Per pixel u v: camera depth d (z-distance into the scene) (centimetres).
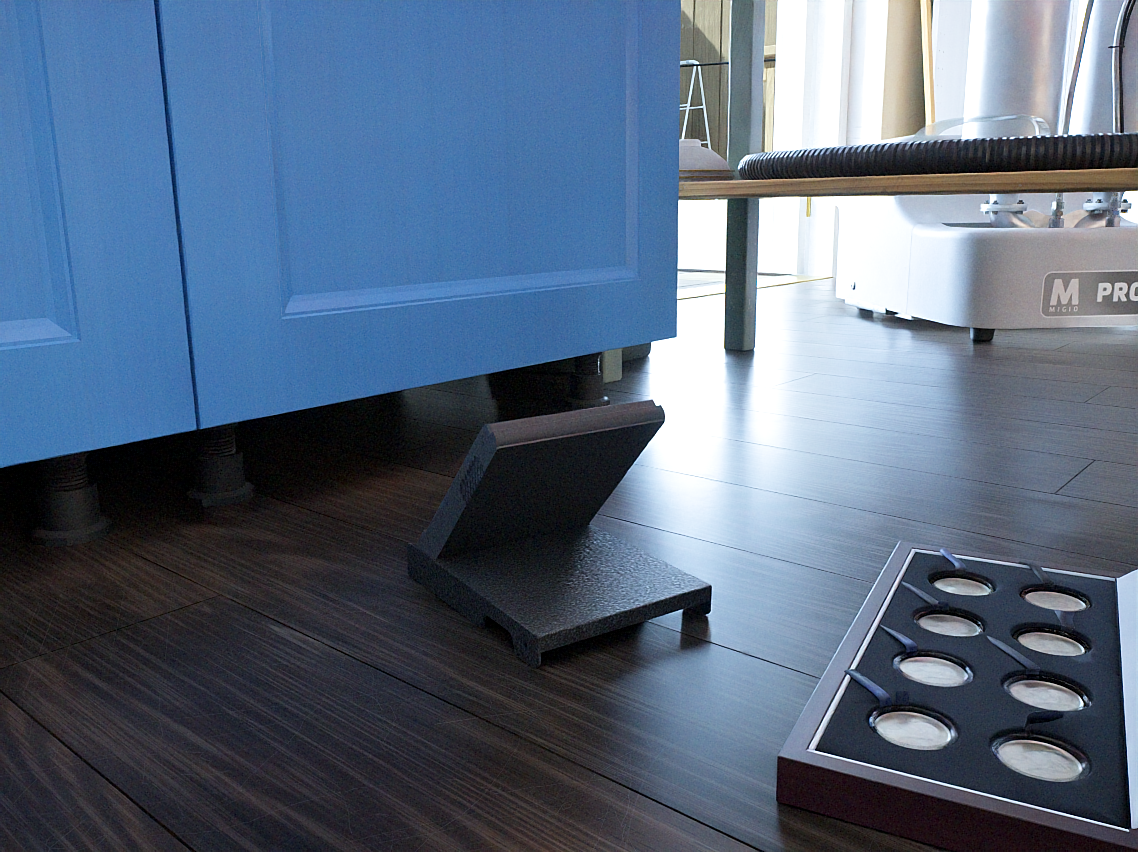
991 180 92.6
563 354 97.3
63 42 58.2
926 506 75.1
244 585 61.2
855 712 41.1
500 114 87.5
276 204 70.8
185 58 64.0
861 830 36.5
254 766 41.2
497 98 87.0
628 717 44.8
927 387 123.1
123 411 63.9
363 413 112.1
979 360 143.3
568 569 57.4
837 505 75.7
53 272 60.0
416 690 47.6
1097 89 161.4
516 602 52.8
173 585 61.3
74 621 56.1
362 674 49.3
